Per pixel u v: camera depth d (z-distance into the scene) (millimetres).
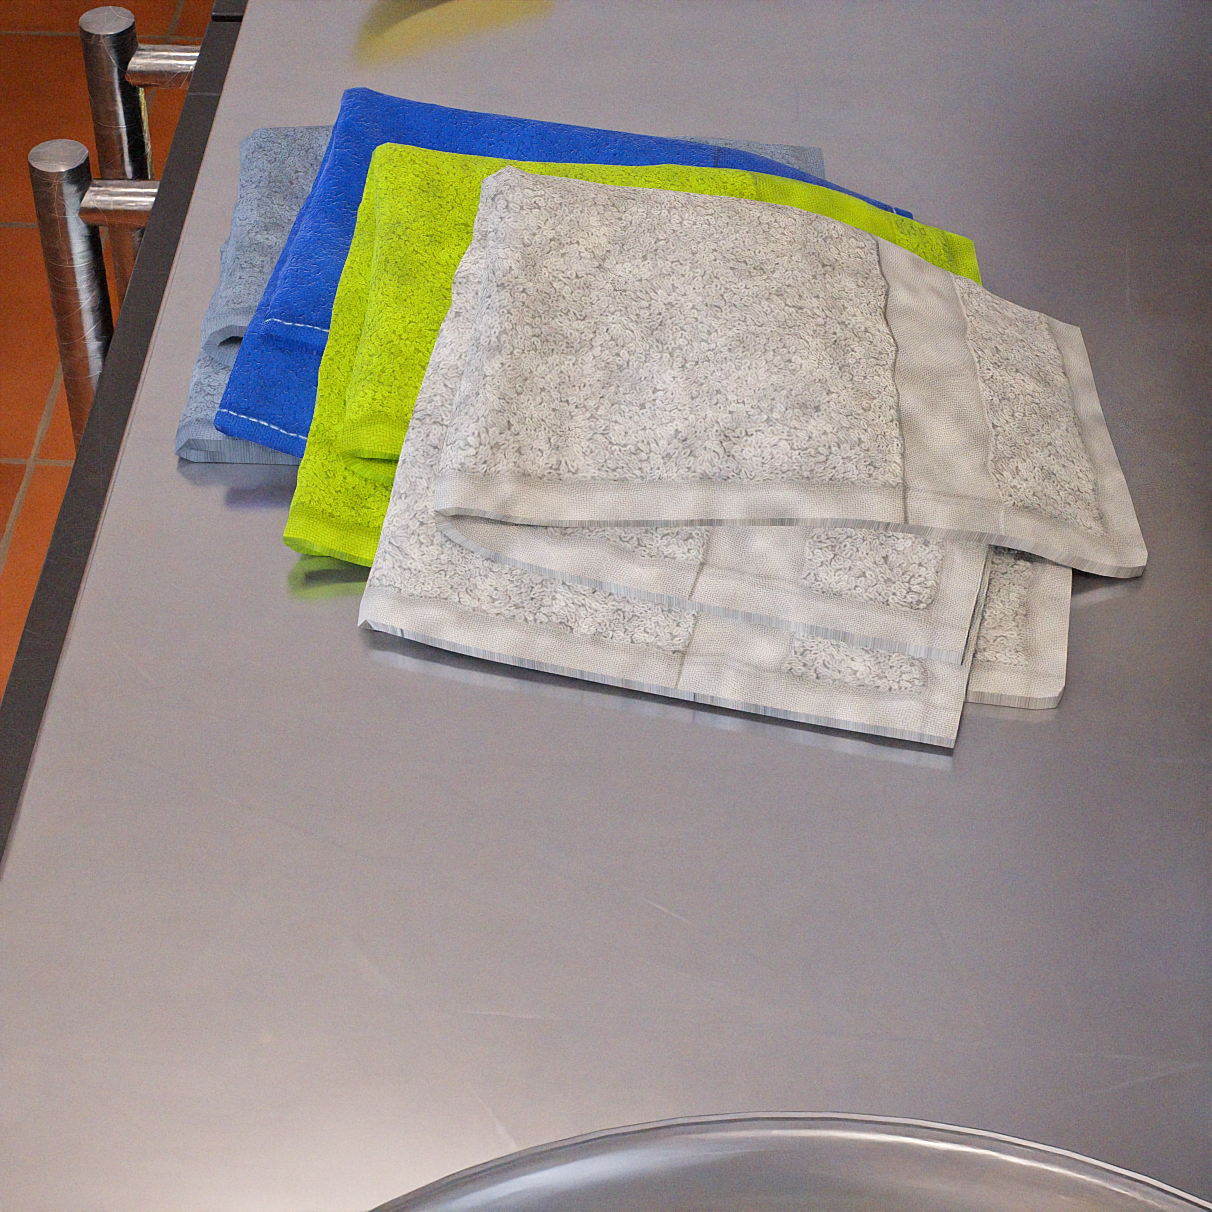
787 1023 572
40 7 2643
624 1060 564
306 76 856
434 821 615
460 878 602
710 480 664
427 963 584
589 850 609
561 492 663
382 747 633
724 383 675
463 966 583
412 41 873
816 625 646
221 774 626
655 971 582
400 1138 549
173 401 731
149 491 702
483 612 655
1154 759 632
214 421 701
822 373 681
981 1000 577
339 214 753
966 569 660
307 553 682
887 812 618
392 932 590
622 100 847
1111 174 817
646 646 648
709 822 615
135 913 594
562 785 624
